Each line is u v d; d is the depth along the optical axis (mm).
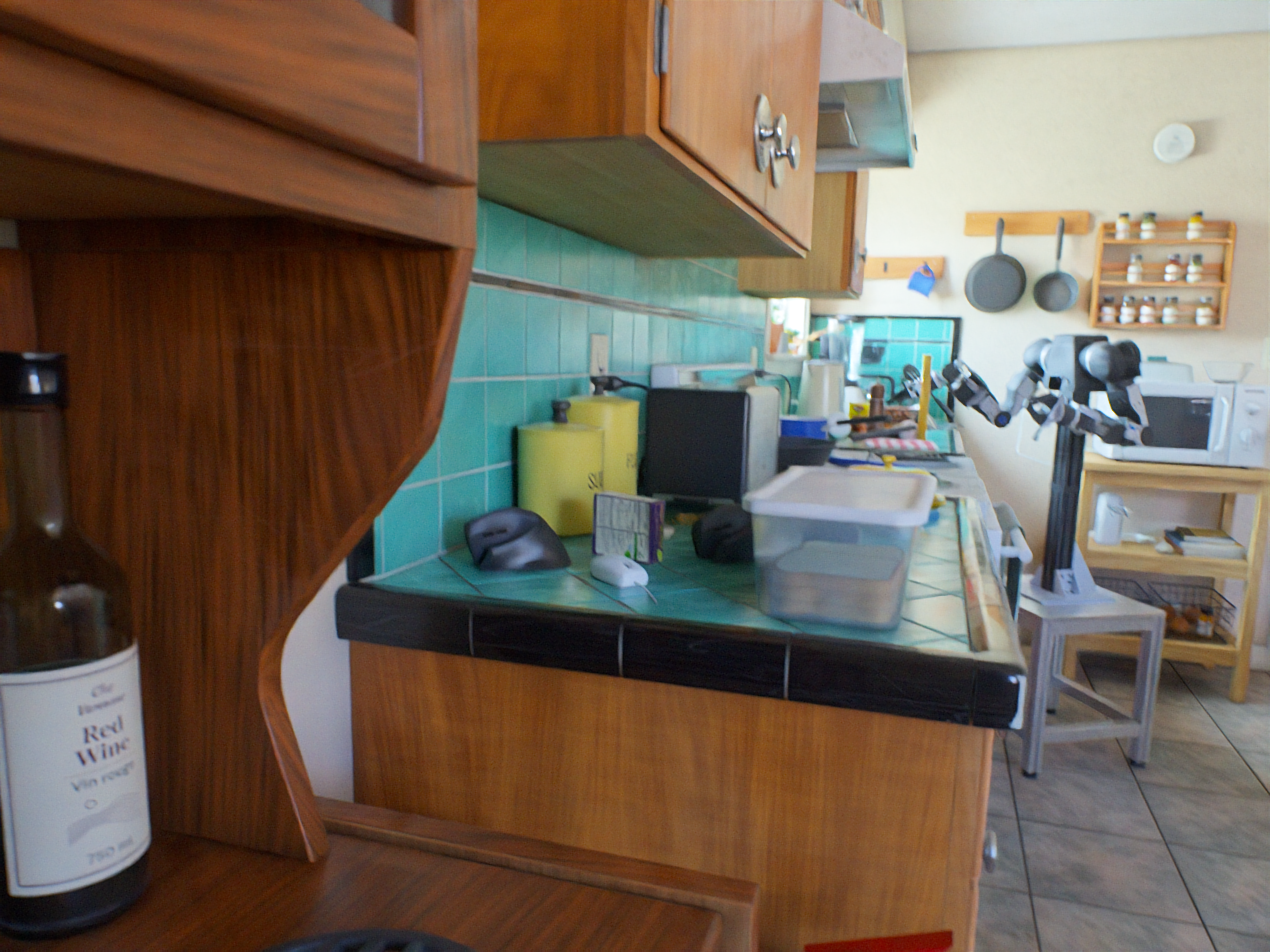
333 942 446
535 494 1143
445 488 1029
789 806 779
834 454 2233
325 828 587
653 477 1369
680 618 812
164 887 516
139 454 537
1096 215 3472
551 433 1123
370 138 352
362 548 880
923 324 3706
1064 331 3565
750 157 1061
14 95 237
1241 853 2177
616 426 1254
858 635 778
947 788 737
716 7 868
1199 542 3194
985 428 3704
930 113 3590
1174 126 3324
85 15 234
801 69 1354
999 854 2141
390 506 926
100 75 260
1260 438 3035
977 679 697
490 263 1091
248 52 289
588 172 903
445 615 829
